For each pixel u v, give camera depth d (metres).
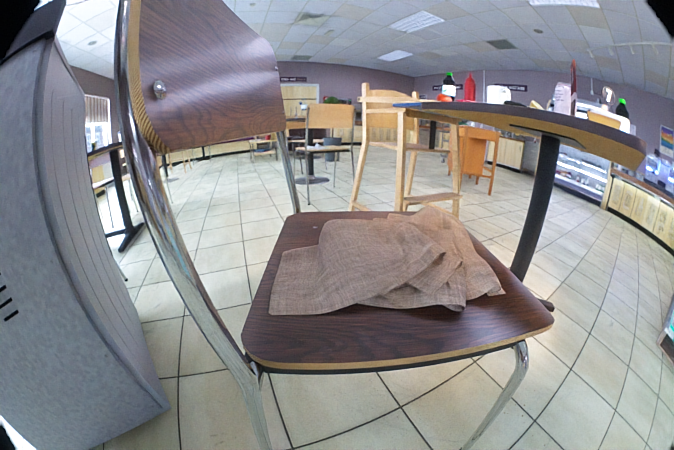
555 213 2.133
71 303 0.218
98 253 0.435
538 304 0.258
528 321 0.226
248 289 0.989
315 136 4.335
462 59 4.886
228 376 0.601
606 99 0.379
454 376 0.610
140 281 0.968
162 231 0.109
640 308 0.619
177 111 0.116
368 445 0.442
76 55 1.240
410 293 0.280
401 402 0.551
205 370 0.605
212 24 0.157
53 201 0.180
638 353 0.398
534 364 0.585
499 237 1.491
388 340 0.223
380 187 2.570
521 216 1.931
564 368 0.529
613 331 0.580
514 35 2.552
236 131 0.242
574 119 0.285
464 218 1.798
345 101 7.391
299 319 0.249
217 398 0.526
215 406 0.502
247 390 0.175
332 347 0.215
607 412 0.289
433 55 5.078
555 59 2.683
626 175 2.061
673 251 1.057
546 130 0.482
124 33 0.055
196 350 0.668
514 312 0.244
